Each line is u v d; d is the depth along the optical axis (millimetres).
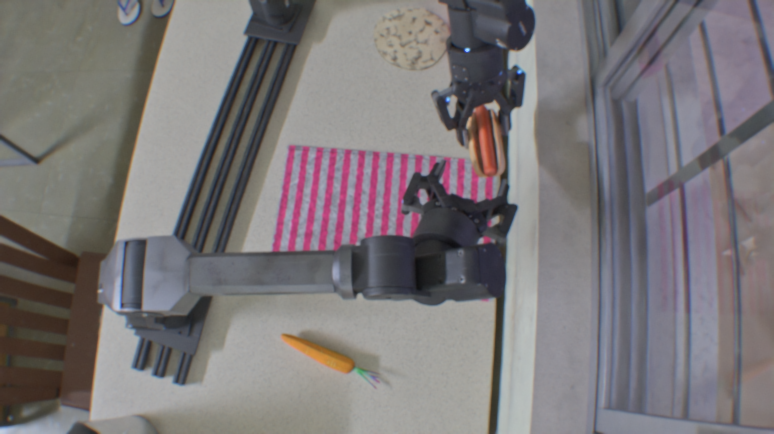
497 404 950
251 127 1063
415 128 1059
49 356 1215
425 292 545
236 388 932
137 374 937
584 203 808
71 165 1854
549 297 771
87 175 1843
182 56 1111
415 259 554
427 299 592
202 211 997
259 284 525
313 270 526
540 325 760
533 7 903
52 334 1691
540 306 768
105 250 1769
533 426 723
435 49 1103
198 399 926
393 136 1055
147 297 532
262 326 961
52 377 1214
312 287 524
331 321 963
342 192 1021
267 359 946
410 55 1099
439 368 939
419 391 929
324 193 1021
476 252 523
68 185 1834
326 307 969
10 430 1597
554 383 738
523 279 862
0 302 1654
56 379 1226
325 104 1074
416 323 961
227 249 998
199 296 558
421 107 1071
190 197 1008
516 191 968
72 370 1251
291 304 971
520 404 792
